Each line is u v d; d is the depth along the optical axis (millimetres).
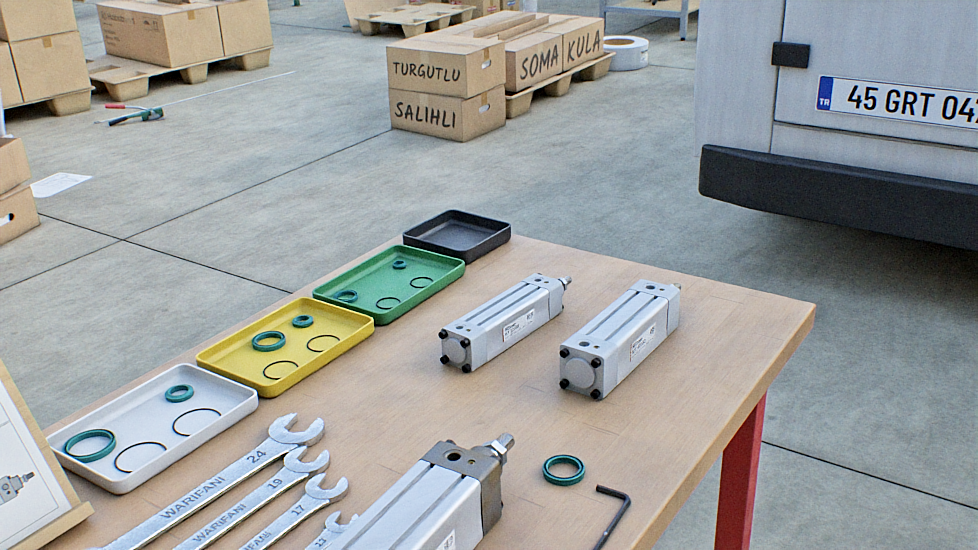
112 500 866
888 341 2802
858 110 2771
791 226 3610
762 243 3476
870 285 3138
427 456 805
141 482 881
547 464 882
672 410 967
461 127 4671
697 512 2140
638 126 4859
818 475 2245
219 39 6040
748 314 1149
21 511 804
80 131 5123
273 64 6456
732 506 1276
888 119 2732
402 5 7650
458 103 4625
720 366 1042
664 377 1025
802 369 2677
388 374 1050
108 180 4369
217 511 847
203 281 3341
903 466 2265
